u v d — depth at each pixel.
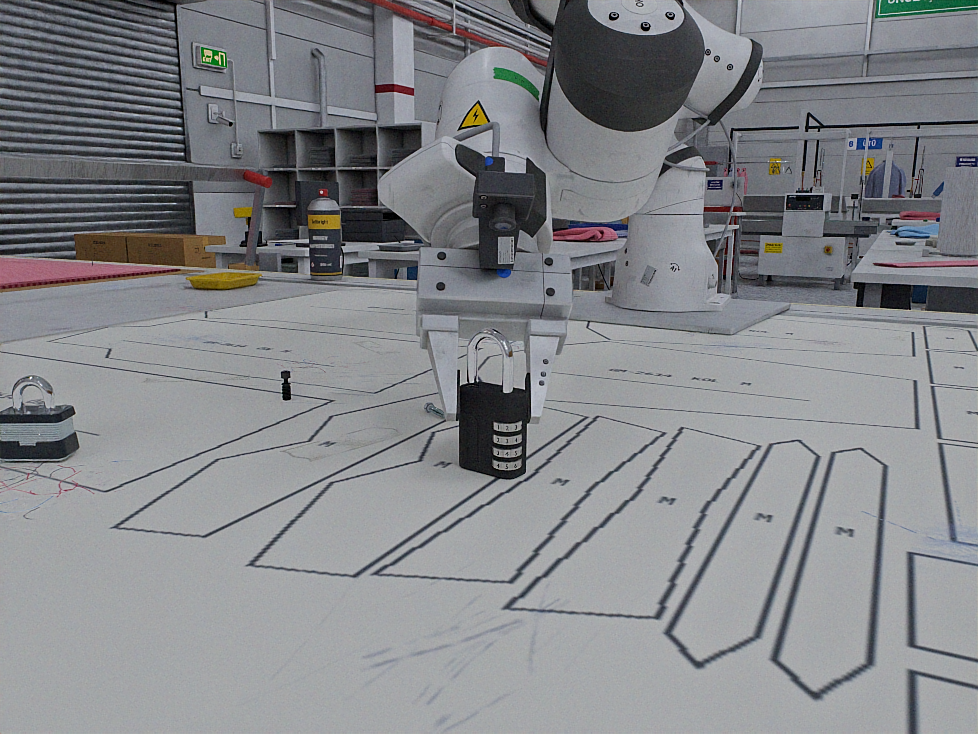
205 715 0.273
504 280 0.528
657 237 1.168
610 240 4.362
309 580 0.369
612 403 0.689
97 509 0.452
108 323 1.106
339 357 0.880
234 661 0.305
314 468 0.521
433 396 0.710
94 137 6.943
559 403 0.688
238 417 0.640
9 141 6.294
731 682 0.293
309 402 0.688
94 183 6.982
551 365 0.517
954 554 0.400
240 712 0.275
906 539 0.417
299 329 1.063
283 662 0.304
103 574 0.374
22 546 0.404
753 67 1.075
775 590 0.362
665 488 0.488
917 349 0.942
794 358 0.886
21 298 1.368
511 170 0.550
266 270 1.931
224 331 1.044
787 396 0.716
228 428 0.610
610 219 0.632
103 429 0.606
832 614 0.341
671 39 0.513
